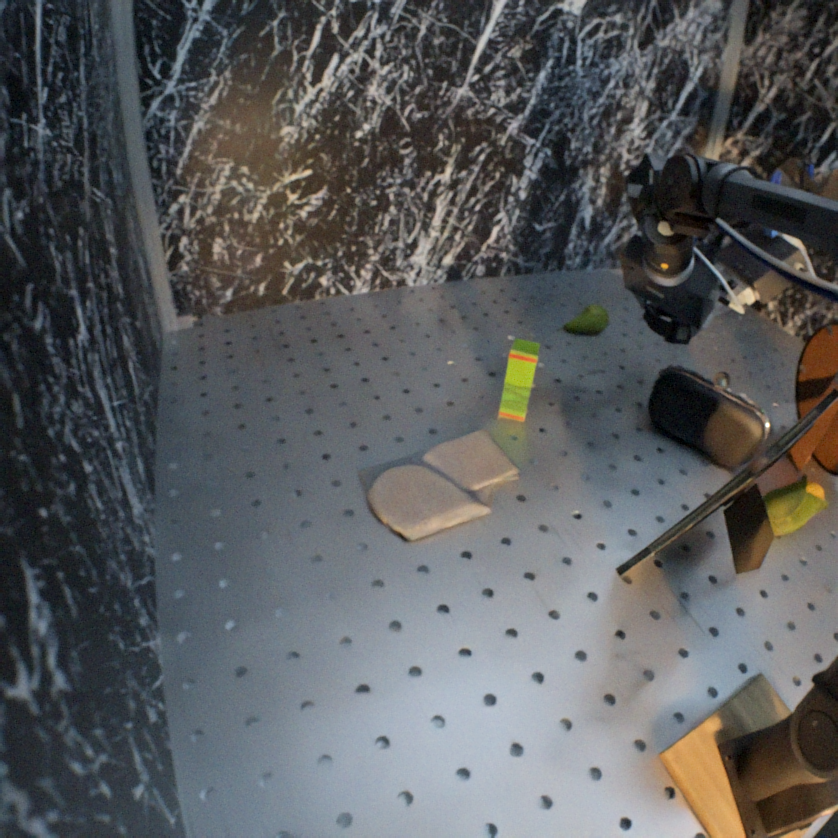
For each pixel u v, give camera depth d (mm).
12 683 154
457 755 346
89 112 413
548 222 1080
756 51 864
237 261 862
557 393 753
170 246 789
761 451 666
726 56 928
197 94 650
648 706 375
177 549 486
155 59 584
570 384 775
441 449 617
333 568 485
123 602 337
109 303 475
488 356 828
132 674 306
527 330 915
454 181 933
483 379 771
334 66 708
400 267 1011
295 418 672
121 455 435
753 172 333
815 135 819
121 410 466
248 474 588
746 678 388
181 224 774
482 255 1071
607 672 404
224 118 694
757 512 444
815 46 717
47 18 257
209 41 602
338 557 497
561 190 1037
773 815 256
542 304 1017
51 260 304
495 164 940
